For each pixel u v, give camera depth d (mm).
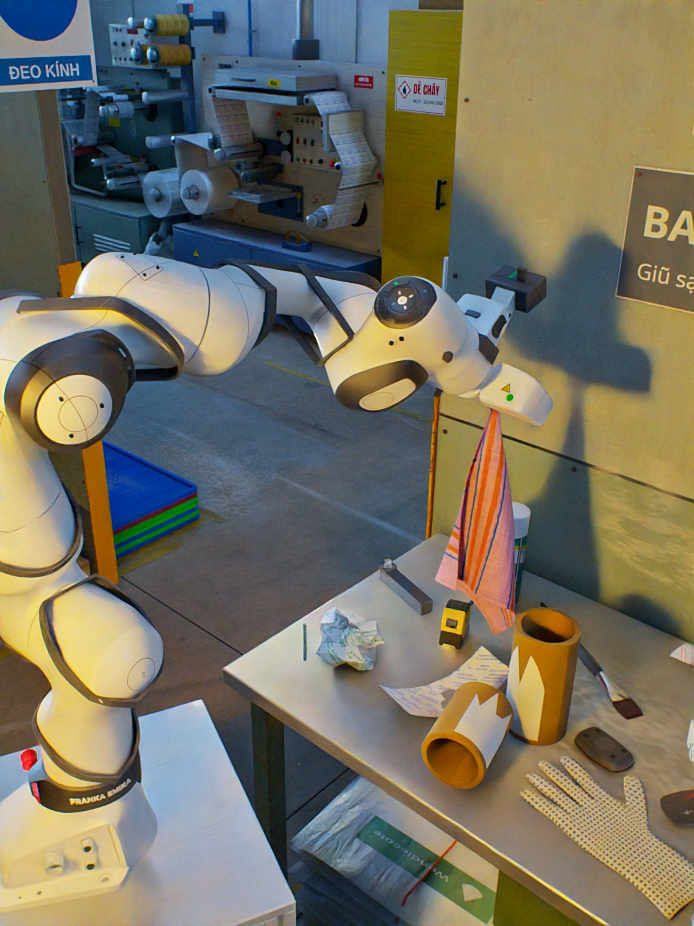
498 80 1469
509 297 1190
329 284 1110
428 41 4221
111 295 863
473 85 1501
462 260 1629
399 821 1668
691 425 1439
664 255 1376
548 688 1288
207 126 5626
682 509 1497
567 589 1693
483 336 1116
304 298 1097
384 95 4672
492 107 1491
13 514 892
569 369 1554
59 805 1103
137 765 1148
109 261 875
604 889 1122
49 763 1097
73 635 980
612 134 1372
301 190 5265
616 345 1481
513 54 1437
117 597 1065
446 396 1756
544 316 1553
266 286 990
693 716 1395
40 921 1094
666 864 1148
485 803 1241
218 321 920
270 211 5490
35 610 1018
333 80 4818
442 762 1285
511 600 1352
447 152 4347
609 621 1606
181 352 904
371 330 1049
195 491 3402
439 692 1438
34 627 1012
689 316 1384
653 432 1487
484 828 1203
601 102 1368
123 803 1135
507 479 1334
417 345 1043
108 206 6170
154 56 5312
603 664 1502
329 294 1112
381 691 1439
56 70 2359
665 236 1365
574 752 1326
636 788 1259
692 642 1567
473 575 1363
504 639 1558
